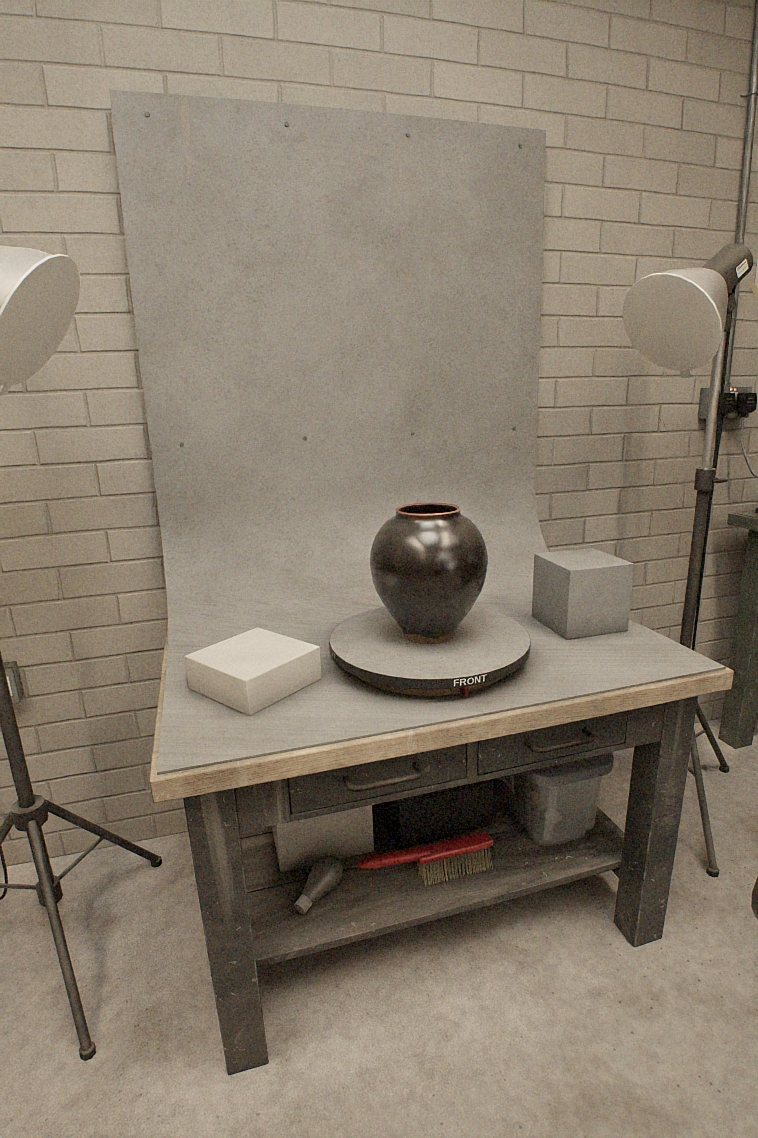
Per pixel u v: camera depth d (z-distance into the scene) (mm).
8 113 1091
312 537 1415
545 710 927
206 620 1266
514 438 1520
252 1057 992
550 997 1109
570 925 1264
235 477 1351
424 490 1487
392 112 1277
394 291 1343
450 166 1307
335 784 900
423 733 874
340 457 1407
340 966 1188
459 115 1317
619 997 1102
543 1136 888
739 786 1688
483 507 1534
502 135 1320
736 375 1705
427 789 951
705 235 1563
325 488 1416
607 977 1143
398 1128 907
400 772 928
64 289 931
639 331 1292
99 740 1455
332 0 1190
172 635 1221
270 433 1348
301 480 1395
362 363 1365
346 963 1195
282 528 1399
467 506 1523
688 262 1570
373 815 1390
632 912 1197
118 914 1324
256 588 1341
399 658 1001
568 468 1627
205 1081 981
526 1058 1003
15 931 1281
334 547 1422
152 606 1409
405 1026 1066
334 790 902
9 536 1283
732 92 1481
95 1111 935
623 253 1512
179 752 828
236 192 1204
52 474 1276
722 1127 884
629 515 1724
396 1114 926
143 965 1198
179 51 1141
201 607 1290
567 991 1119
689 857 1436
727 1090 935
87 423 1270
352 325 1337
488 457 1513
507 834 1314
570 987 1126
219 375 1286
